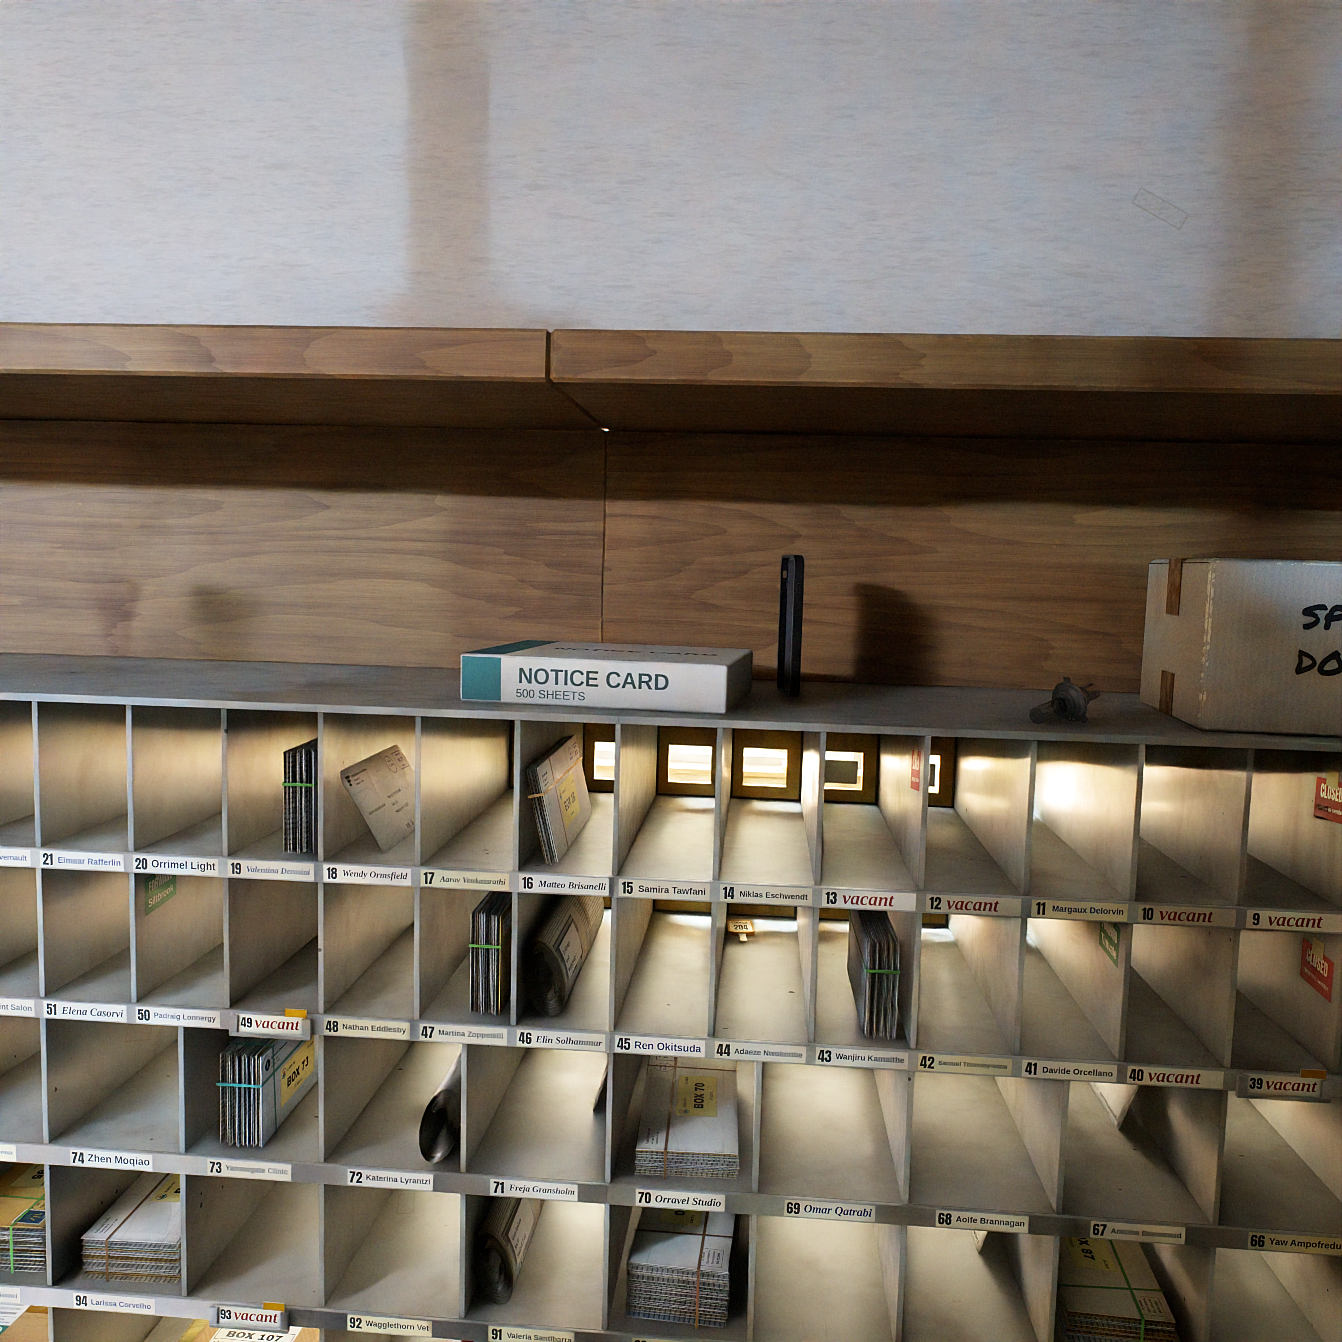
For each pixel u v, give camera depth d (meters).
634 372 1.056
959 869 1.160
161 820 1.190
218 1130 1.212
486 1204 1.241
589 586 1.468
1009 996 1.112
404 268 1.342
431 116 1.323
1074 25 1.259
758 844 1.241
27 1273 1.211
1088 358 1.023
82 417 1.469
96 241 1.368
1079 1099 1.339
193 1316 1.176
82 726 1.210
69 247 1.371
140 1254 1.199
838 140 1.290
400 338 1.070
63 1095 1.200
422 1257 1.257
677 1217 1.238
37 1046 1.388
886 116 1.284
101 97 1.352
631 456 1.449
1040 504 1.414
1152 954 1.275
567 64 1.306
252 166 1.345
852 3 1.275
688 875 1.110
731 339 1.046
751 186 1.302
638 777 1.265
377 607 1.493
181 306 1.367
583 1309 1.178
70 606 1.526
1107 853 1.135
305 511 1.489
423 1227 1.313
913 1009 1.092
